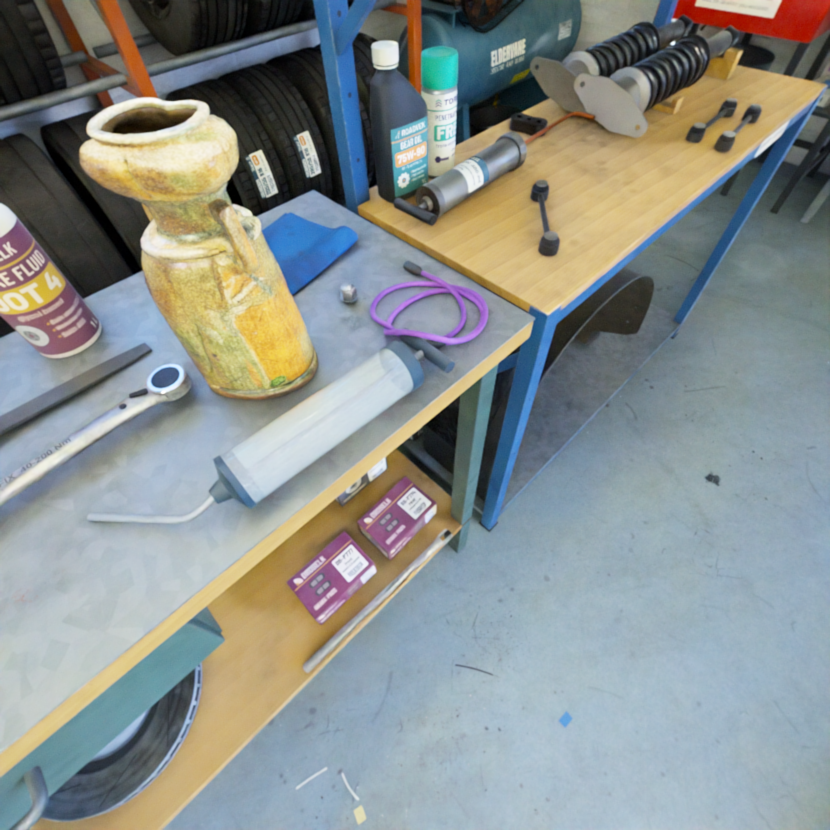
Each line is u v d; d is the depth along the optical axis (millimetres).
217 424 510
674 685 1101
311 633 998
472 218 815
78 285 1526
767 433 1518
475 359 555
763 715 1059
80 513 450
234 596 1052
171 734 871
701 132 937
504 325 589
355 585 1016
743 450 1483
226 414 518
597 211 814
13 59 1163
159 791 845
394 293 636
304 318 611
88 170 329
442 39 2151
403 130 761
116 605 396
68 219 1439
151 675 469
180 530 436
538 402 1537
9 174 1373
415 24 1874
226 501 452
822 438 1499
